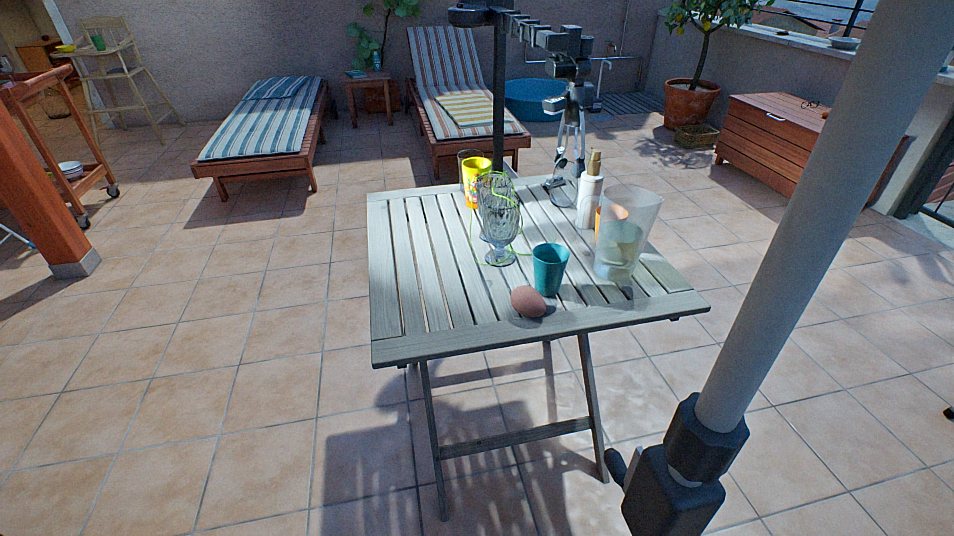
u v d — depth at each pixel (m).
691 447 0.411
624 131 3.863
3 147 1.787
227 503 1.292
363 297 2.055
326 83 4.027
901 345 1.789
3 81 2.272
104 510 1.271
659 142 3.648
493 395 1.606
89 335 1.856
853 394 1.595
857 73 0.230
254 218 2.655
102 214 2.710
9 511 1.264
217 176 2.734
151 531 1.226
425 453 1.422
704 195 2.875
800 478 1.344
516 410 1.553
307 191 2.943
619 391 1.617
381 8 3.957
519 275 1.003
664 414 1.536
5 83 2.261
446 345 0.826
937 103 2.319
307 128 2.978
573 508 1.280
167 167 3.287
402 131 3.881
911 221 2.603
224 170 2.554
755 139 2.878
